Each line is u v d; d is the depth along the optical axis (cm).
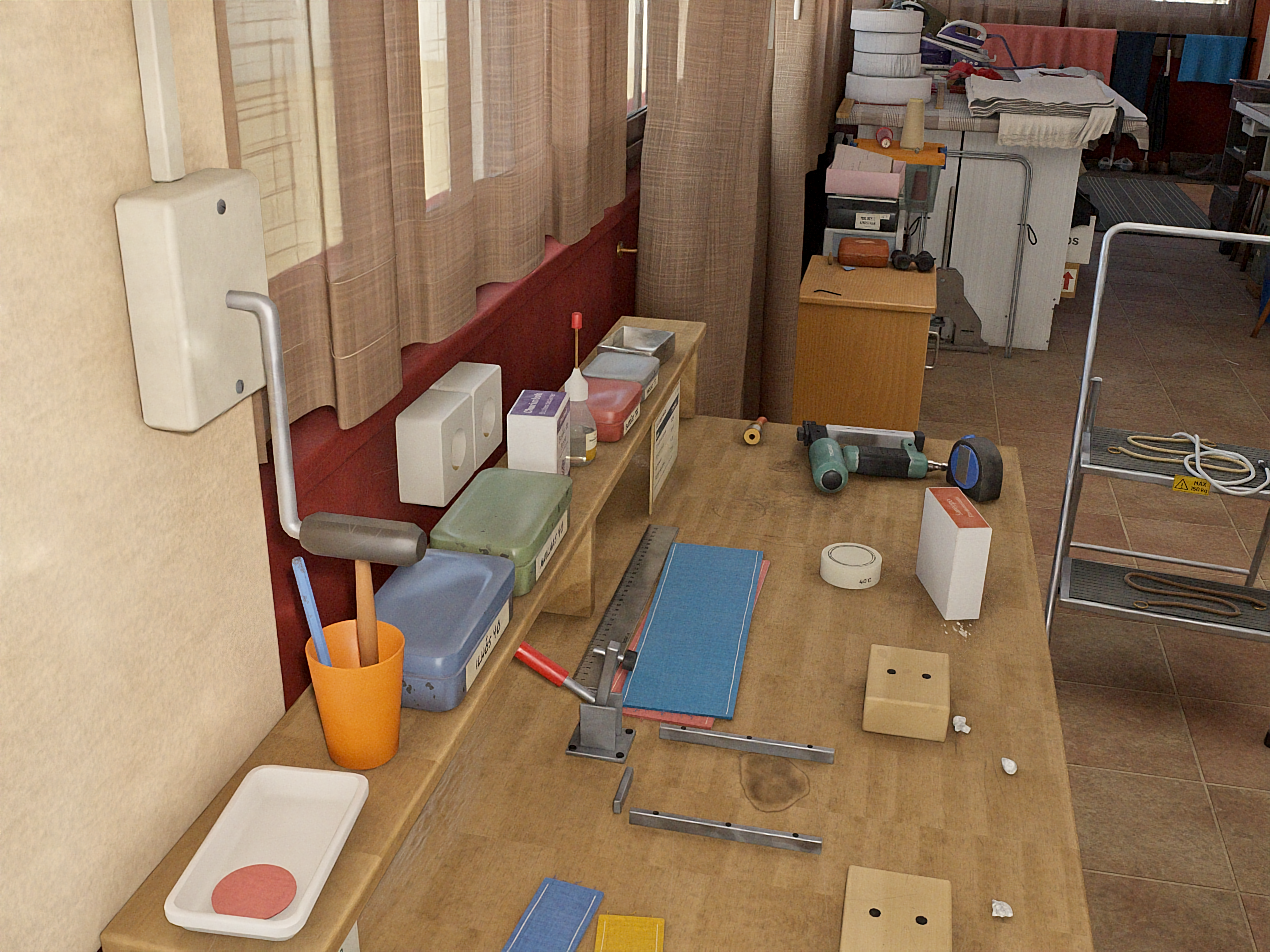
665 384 145.0
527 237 119.0
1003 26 883.8
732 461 158.9
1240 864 209.7
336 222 78.5
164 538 66.3
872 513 145.2
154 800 67.9
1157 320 523.2
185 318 60.2
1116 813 222.2
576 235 135.9
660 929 82.9
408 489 111.7
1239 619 240.9
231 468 72.5
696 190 181.6
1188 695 258.2
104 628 61.8
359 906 67.2
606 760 100.4
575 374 119.6
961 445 149.3
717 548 135.1
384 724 75.9
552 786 97.3
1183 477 245.7
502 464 122.2
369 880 68.3
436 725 81.6
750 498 148.5
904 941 77.8
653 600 124.1
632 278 199.6
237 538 74.1
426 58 91.2
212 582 71.8
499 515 101.0
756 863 89.5
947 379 444.9
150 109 60.0
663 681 110.6
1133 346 487.5
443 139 95.2
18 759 56.2
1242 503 349.7
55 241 55.0
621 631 118.8
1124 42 870.0
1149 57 868.9
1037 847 91.5
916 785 98.2
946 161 461.6
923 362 337.1
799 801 96.2
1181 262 623.8
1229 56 857.5
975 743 103.6
